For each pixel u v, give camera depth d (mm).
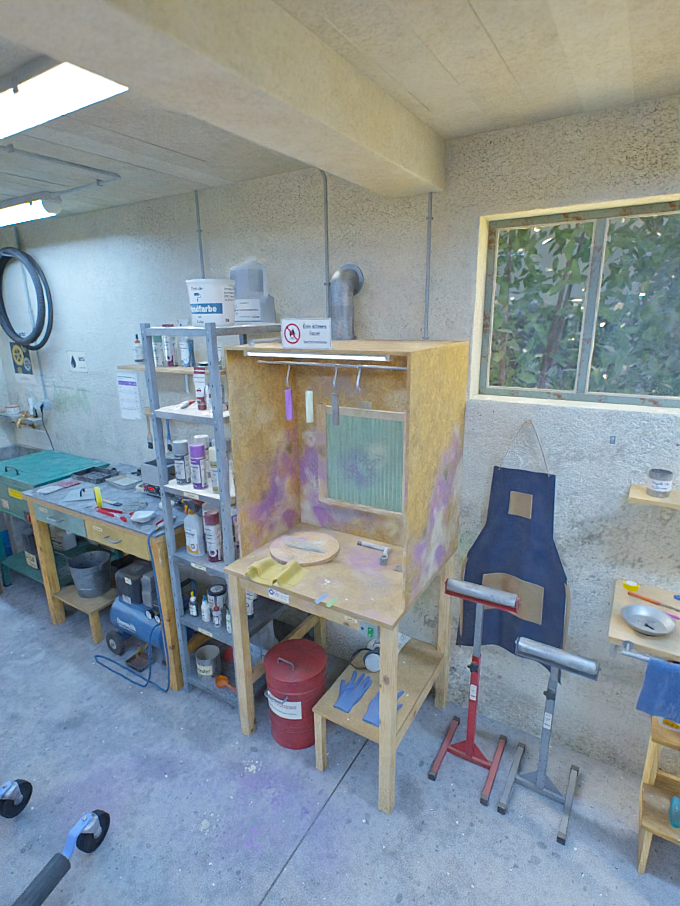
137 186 2371
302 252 2237
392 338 2109
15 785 1877
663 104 1470
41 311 3275
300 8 1007
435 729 2252
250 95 1009
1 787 1855
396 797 1941
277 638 2746
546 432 1870
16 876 1690
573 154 1615
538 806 1896
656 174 1516
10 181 2243
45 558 2943
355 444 2131
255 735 2238
